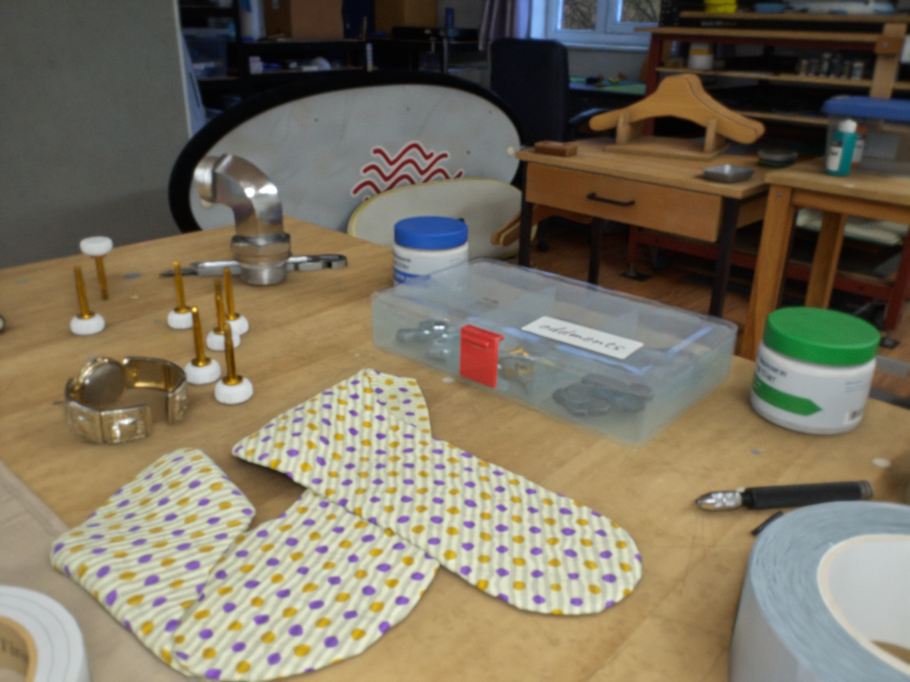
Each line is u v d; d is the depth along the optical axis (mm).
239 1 4484
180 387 480
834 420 477
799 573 286
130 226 2879
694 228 1730
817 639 256
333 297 695
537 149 1995
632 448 465
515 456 454
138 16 2685
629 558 366
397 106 2348
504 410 506
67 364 557
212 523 365
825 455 462
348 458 434
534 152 2015
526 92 3585
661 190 1760
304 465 415
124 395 515
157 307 664
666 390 537
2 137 2492
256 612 328
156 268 761
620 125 2053
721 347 2005
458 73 5251
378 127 2327
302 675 303
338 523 386
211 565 333
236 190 683
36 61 2499
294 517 390
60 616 293
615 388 492
